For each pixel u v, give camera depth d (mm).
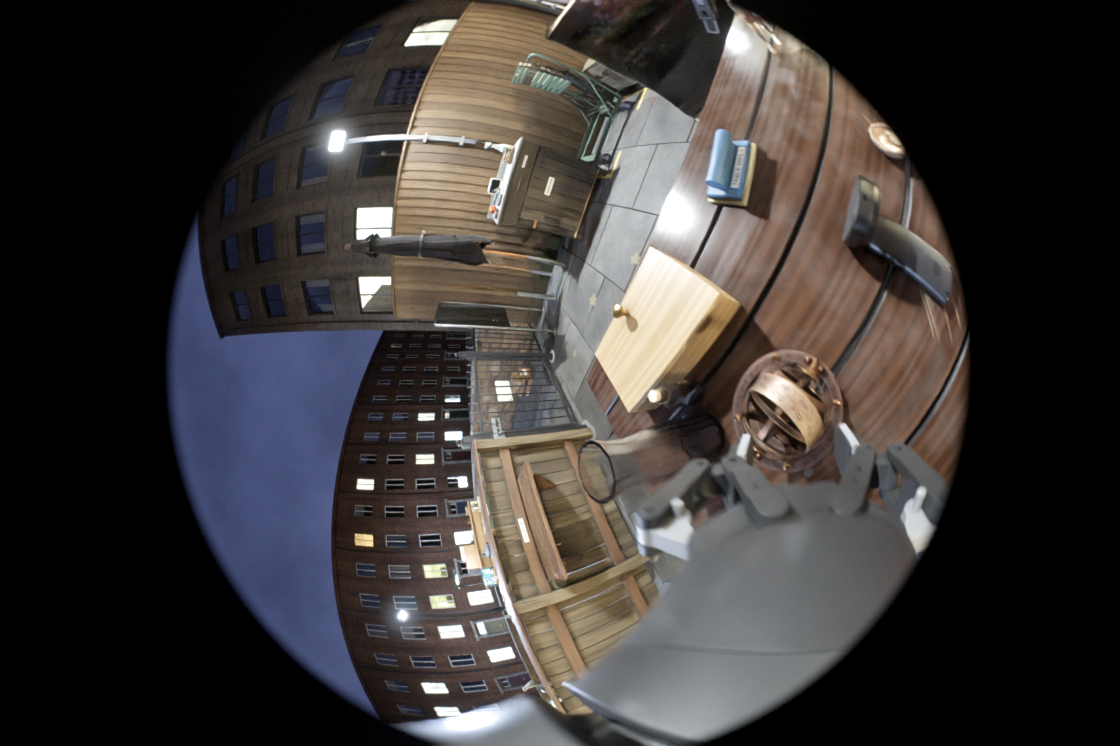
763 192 184
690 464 110
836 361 139
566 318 2432
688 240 318
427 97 898
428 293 2404
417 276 2213
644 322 332
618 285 1645
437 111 1069
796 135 96
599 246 1852
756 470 72
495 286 2687
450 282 2428
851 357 122
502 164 1701
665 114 945
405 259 2024
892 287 62
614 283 1695
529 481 1182
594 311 1945
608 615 862
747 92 113
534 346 3384
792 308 186
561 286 2530
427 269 2213
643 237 1374
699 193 279
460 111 1163
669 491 90
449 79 827
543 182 1584
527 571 1015
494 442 1593
